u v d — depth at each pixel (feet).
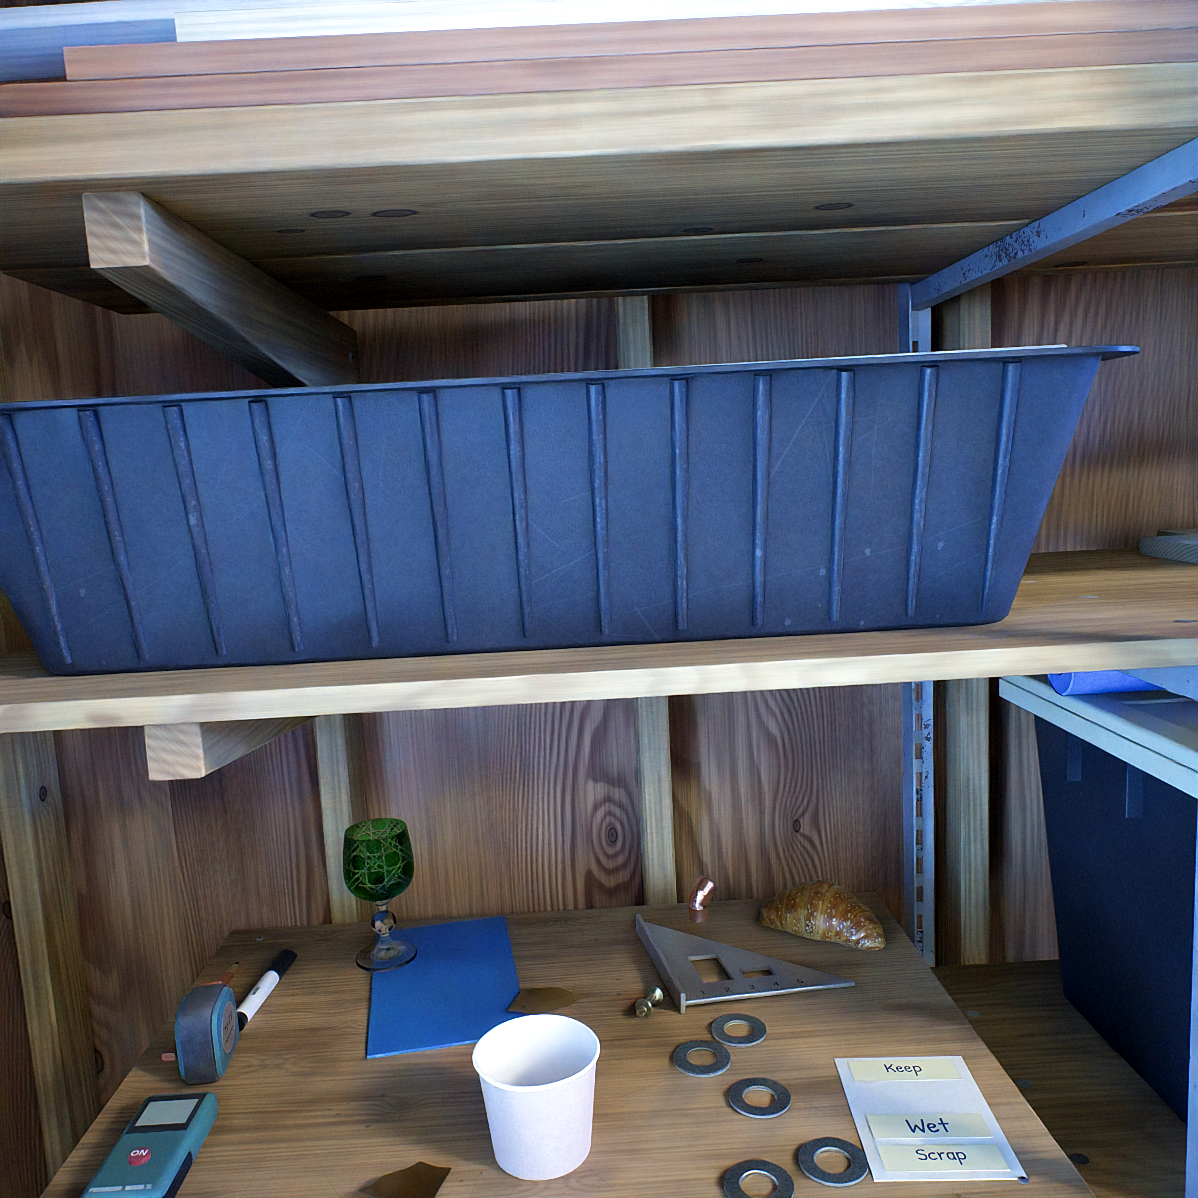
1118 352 2.123
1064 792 3.570
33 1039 4.225
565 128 1.953
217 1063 2.895
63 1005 4.295
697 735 4.414
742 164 2.077
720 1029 3.036
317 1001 3.346
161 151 1.942
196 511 2.192
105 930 4.474
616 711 4.391
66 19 2.057
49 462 2.154
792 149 1.993
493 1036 2.631
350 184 2.071
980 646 2.143
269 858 4.446
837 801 4.469
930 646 2.172
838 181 2.248
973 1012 3.746
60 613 2.281
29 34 2.067
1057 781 3.613
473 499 2.216
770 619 2.347
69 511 2.195
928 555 2.302
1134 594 2.731
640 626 2.342
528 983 3.390
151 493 2.187
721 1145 2.542
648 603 2.321
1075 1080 3.319
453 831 4.448
